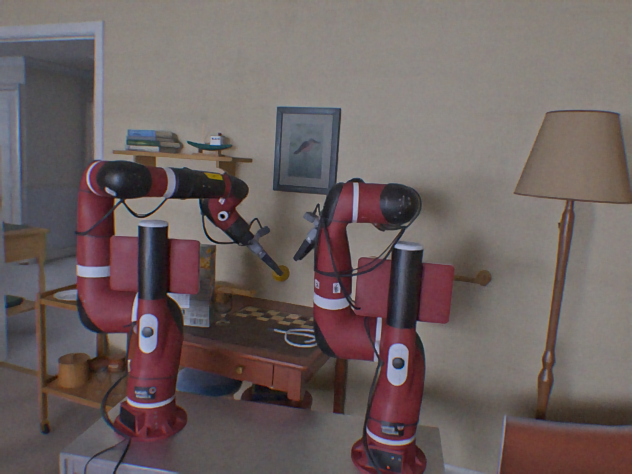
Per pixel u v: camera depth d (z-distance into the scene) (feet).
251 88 7.442
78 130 20.414
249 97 7.470
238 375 5.763
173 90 7.907
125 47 8.126
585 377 6.319
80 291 4.707
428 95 6.585
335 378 7.242
